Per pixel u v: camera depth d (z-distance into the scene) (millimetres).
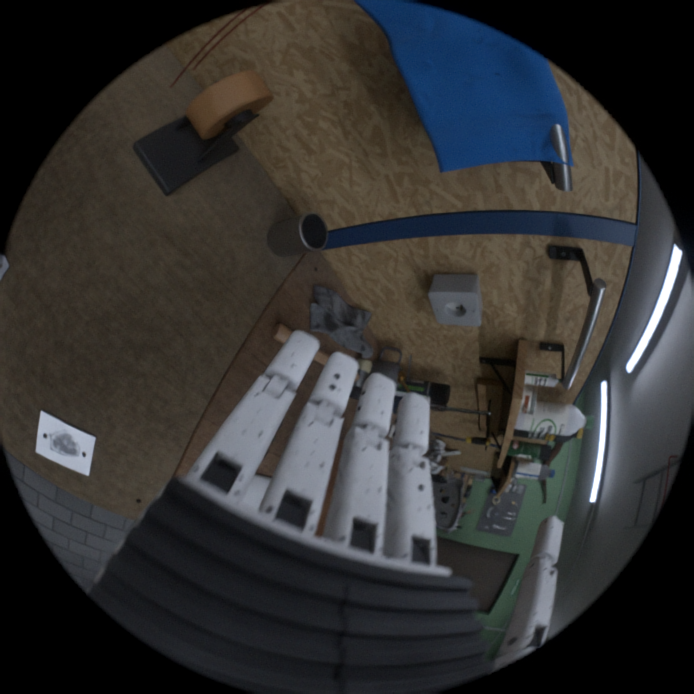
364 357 654
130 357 270
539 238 304
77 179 152
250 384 435
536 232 296
